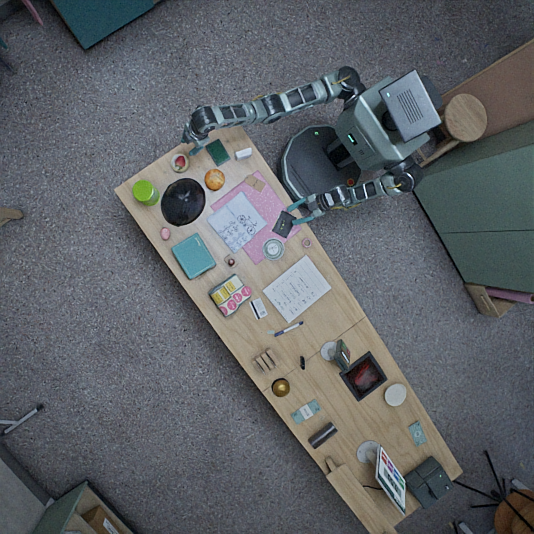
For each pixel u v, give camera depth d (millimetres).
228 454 2630
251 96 2429
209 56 2367
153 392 2515
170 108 2364
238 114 1197
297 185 2262
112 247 2393
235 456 2639
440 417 2853
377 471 1454
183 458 2587
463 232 2339
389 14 2507
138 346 2473
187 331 2511
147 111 2346
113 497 2541
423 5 2535
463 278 2670
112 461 2517
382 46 2521
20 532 2076
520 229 1854
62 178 2309
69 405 2442
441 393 2832
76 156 2309
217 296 1475
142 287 2443
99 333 2429
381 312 2694
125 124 2334
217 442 2610
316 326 1669
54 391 2419
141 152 2365
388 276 2677
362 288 2657
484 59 2639
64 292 2374
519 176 1653
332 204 1410
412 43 2549
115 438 2506
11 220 2286
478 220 2124
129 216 2391
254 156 1565
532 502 2529
